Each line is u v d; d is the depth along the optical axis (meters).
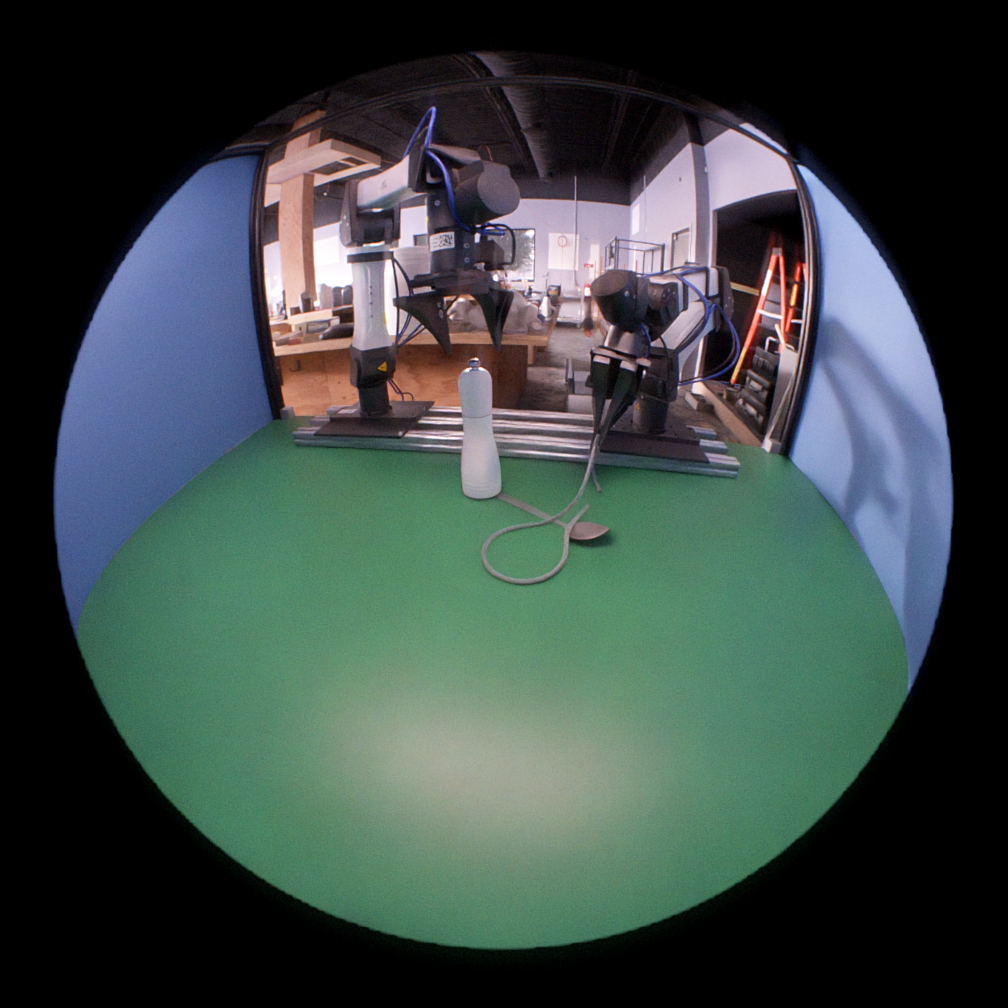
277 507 0.523
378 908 0.113
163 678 0.246
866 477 0.417
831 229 0.331
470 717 0.273
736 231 2.877
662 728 0.255
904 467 0.305
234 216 0.503
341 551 0.443
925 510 0.241
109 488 0.377
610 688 0.293
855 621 0.306
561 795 0.214
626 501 0.539
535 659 0.322
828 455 0.538
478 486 0.529
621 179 6.390
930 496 0.225
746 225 2.786
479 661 0.320
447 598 0.384
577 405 2.202
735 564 0.417
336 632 0.339
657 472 0.614
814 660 0.279
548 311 1.790
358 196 0.432
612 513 0.513
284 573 0.404
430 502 0.536
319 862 0.143
